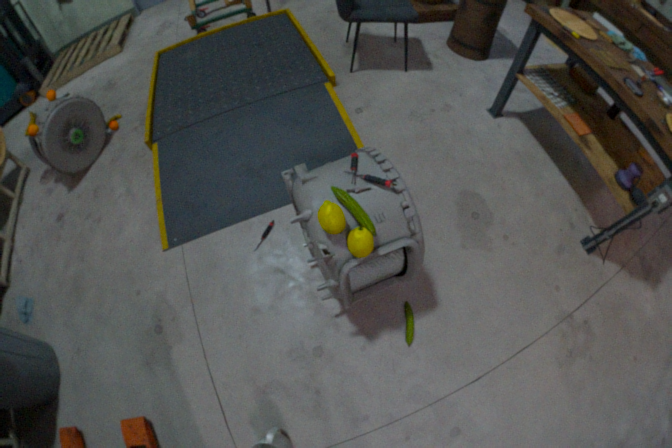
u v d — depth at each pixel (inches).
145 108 72.25
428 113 68.76
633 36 74.11
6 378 24.93
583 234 54.50
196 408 40.34
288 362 44.70
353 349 45.78
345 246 33.58
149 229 54.98
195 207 56.31
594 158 45.44
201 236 54.32
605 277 49.88
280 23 85.03
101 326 45.34
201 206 56.44
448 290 49.99
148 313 47.28
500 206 57.43
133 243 53.51
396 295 49.74
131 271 50.80
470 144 64.62
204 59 76.88
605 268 50.79
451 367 44.10
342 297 35.87
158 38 92.71
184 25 95.80
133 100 74.58
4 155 49.66
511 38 90.32
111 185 60.23
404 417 40.74
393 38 84.74
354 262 32.73
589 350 43.42
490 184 59.79
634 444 32.51
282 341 46.22
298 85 69.04
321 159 61.13
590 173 62.18
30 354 33.29
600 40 38.87
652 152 67.94
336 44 82.61
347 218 33.71
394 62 78.27
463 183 59.78
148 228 55.08
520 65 53.57
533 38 46.68
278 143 62.27
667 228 55.00
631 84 31.68
